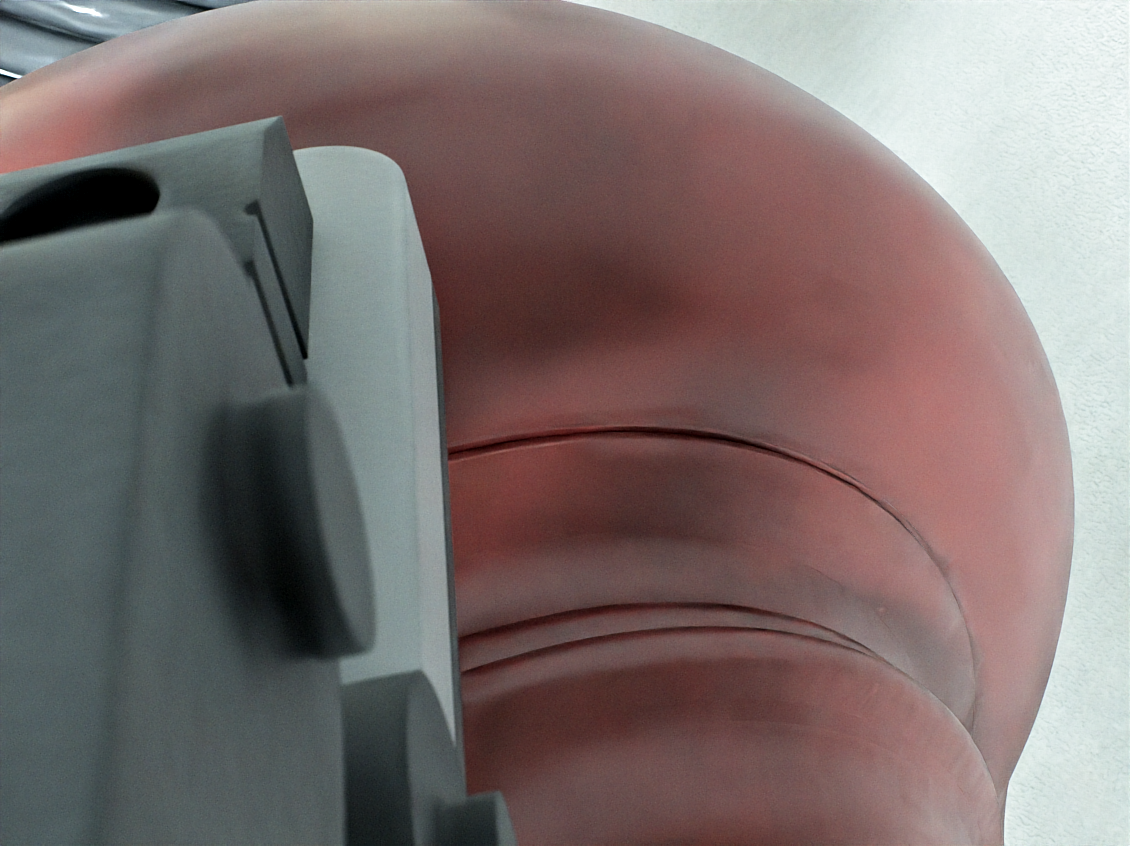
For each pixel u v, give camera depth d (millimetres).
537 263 98
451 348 97
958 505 118
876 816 101
